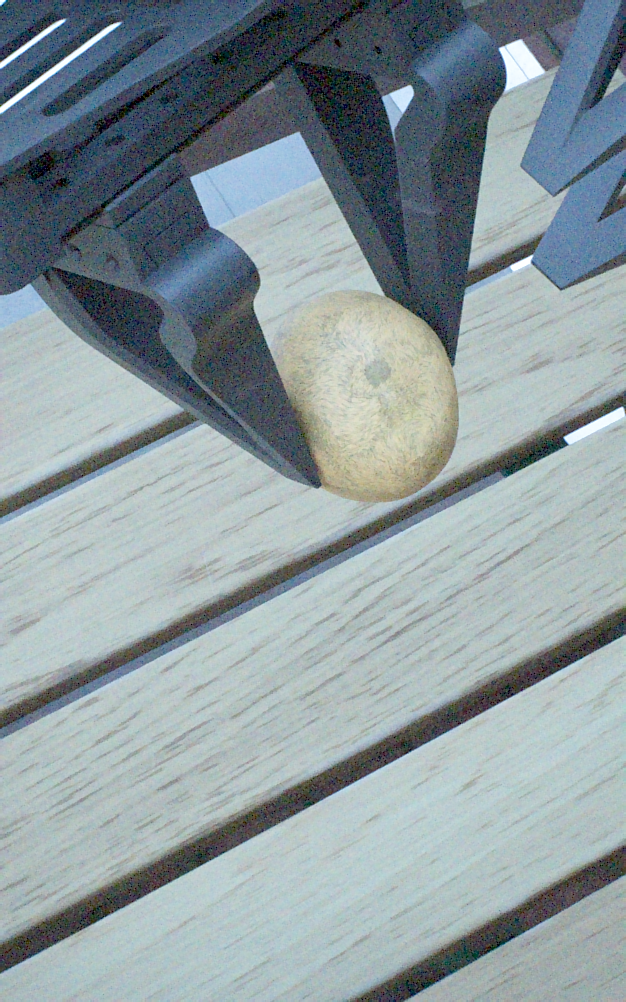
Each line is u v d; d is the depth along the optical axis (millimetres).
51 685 826
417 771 811
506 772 811
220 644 832
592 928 786
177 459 866
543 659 839
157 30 500
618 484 863
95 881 792
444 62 539
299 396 555
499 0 1004
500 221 916
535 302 899
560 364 886
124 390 879
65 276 536
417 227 565
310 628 836
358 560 848
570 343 891
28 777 809
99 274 515
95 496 859
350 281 902
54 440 869
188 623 843
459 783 809
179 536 852
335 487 568
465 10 998
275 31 515
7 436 870
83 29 508
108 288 541
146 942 782
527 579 845
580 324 894
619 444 871
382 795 807
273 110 989
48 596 840
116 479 862
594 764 813
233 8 494
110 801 805
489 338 891
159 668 828
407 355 555
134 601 840
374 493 565
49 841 798
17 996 773
